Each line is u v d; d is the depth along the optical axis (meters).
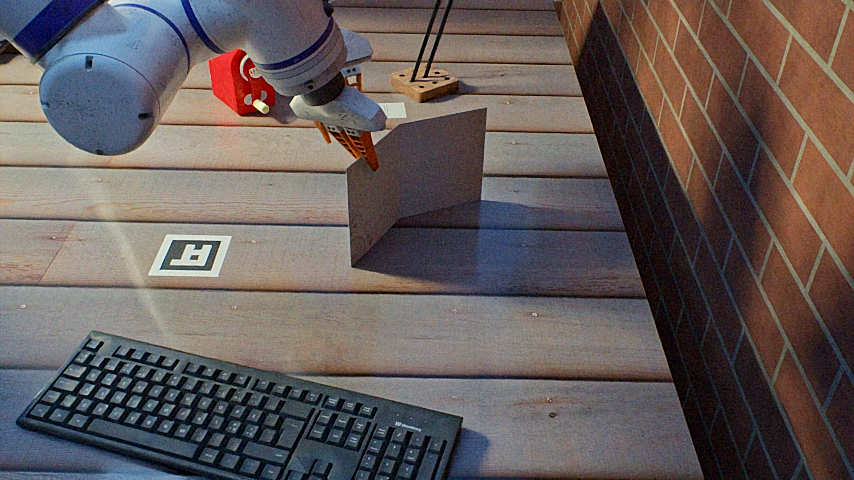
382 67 1.597
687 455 0.844
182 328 0.986
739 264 1.149
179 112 1.432
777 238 1.026
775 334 1.025
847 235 0.855
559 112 1.456
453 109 1.459
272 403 0.868
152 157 1.307
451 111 1.452
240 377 0.895
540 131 1.398
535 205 1.214
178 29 0.803
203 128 1.387
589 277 1.078
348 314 1.011
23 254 1.098
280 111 1.442
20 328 0.981
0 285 1.045
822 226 0.909
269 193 1.228
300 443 0.830
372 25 1.770
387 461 0.812
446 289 1.053
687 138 1.394
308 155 1.320
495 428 0.868
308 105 0.944
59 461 0.824
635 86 1.758
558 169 1.298
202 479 0.810
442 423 0.849
